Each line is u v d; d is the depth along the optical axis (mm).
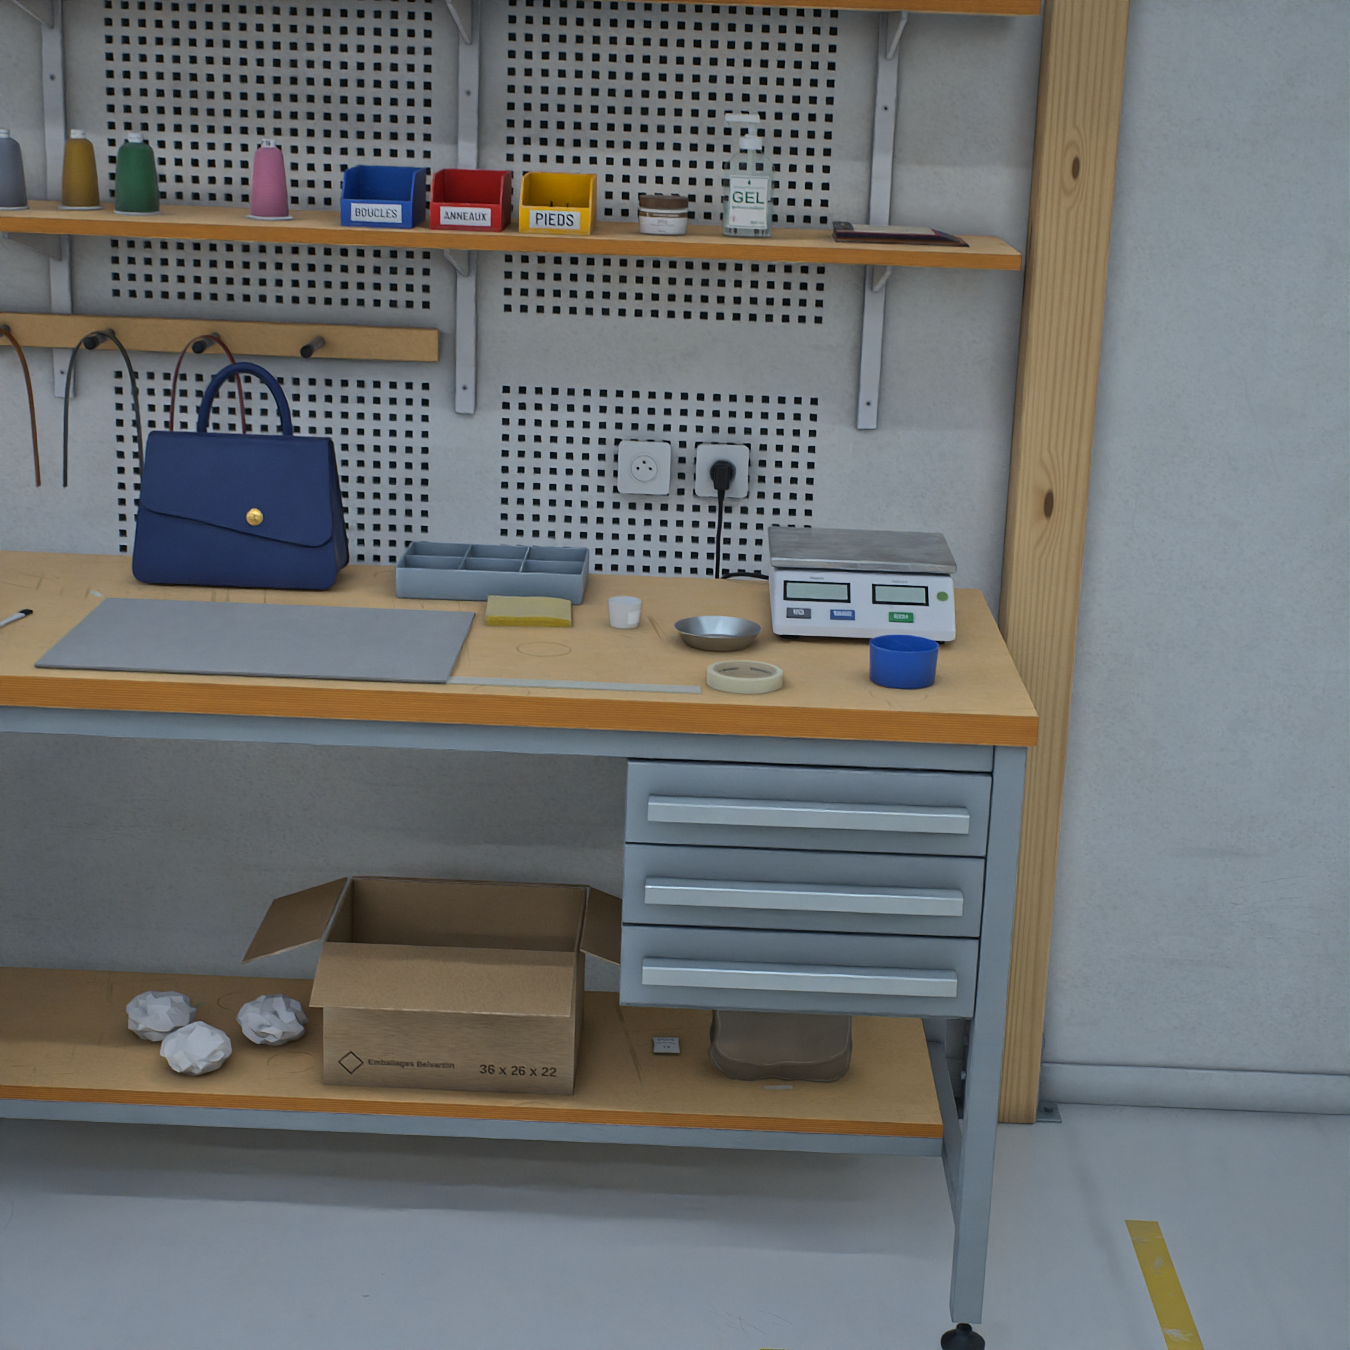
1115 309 3554
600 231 3346
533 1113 3327
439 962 3279
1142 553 3654
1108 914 3817
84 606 3255
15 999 3620
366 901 3566
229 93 3508
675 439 3622
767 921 2988
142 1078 3369
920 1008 3016
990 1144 3066
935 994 2974
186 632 3117
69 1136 3660
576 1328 3175
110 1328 3134
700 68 3472
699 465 3593
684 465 3632
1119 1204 3568
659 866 2971
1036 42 3452
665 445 3585
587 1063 3471
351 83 3488
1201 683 3709
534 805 3787
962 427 3607
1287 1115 3886
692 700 2911
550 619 3232
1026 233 3526
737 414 3609
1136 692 3715
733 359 3587
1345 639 3685
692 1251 3386
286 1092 3342
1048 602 3581
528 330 3581
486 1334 3153
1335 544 3644
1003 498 3636
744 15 3450
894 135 3492
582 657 3088
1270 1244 3466
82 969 3881
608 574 3557
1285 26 3438
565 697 2905
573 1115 3327
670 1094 3380
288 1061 3441
